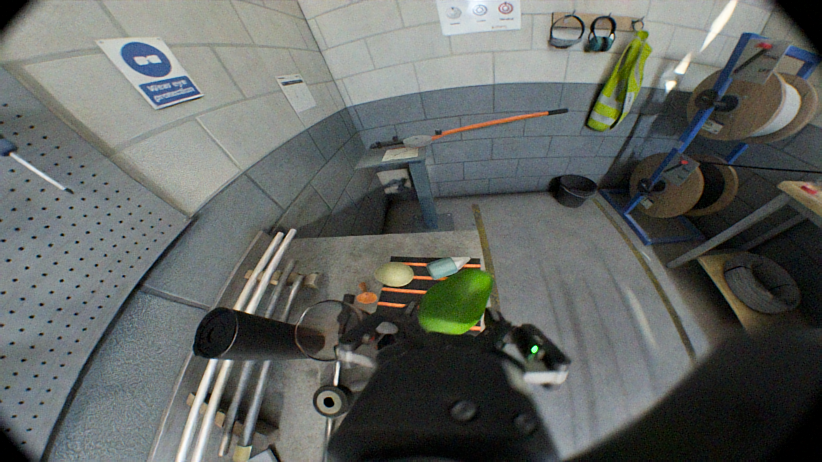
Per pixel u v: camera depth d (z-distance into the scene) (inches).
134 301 8.63
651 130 35.09
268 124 22.26
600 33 20.01
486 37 26.69
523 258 48.19
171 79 9.66
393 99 42.38
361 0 21.51
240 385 9.17
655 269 34.42
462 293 6.49
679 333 22.81
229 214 17.82
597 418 18.53
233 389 10.27
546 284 41.52
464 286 6.62
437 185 68.39
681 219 39.59
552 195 62.27
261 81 19.56
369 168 59.30
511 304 40.46
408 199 76.18
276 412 8.91
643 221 44.91
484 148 52.90
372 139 53.69
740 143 18.40
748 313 14.39
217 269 15.93
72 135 4.77
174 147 11.84
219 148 16.18
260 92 19.87
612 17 16.16
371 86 39.43
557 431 19.18
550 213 56.76
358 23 25.87
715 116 17.19
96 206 6.74
